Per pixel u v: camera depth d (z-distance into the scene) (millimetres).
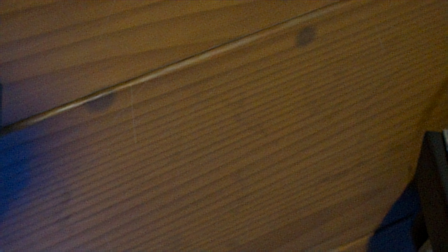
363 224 483
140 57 354
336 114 423
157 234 418
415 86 436
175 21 351
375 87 424
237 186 422
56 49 335
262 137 410
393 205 485
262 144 413
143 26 346
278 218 449
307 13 381
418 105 445
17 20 321
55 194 376
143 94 366
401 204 488
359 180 460
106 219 398
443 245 113
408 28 410
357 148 444
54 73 341
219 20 360
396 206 487
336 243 483
